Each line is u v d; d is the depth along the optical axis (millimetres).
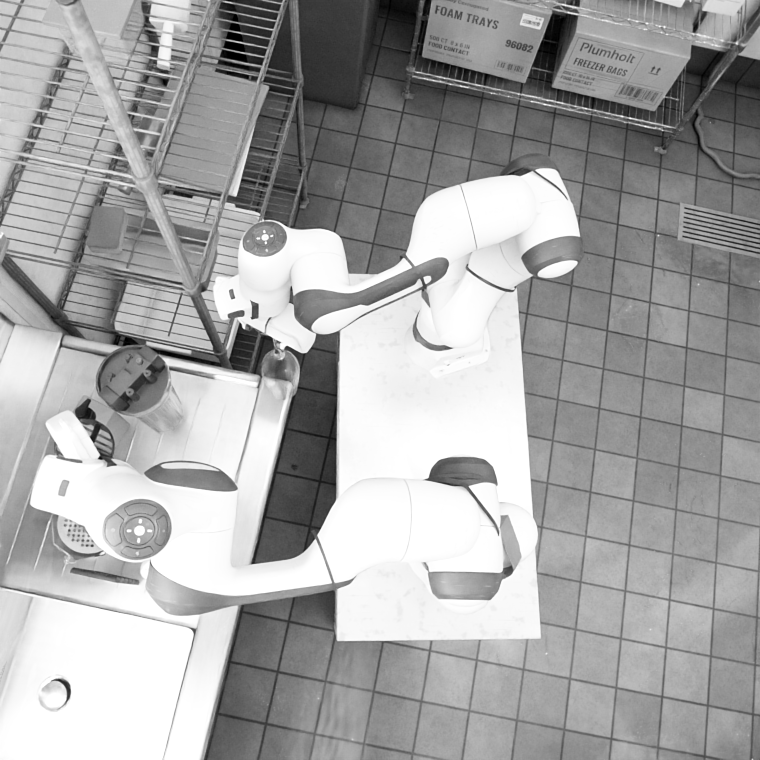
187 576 814
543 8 2459
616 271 2752
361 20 2404
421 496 886
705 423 2589
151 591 824
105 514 739
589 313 2690
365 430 1730
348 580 881
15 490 1498
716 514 2489
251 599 852
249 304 1191
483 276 1357
